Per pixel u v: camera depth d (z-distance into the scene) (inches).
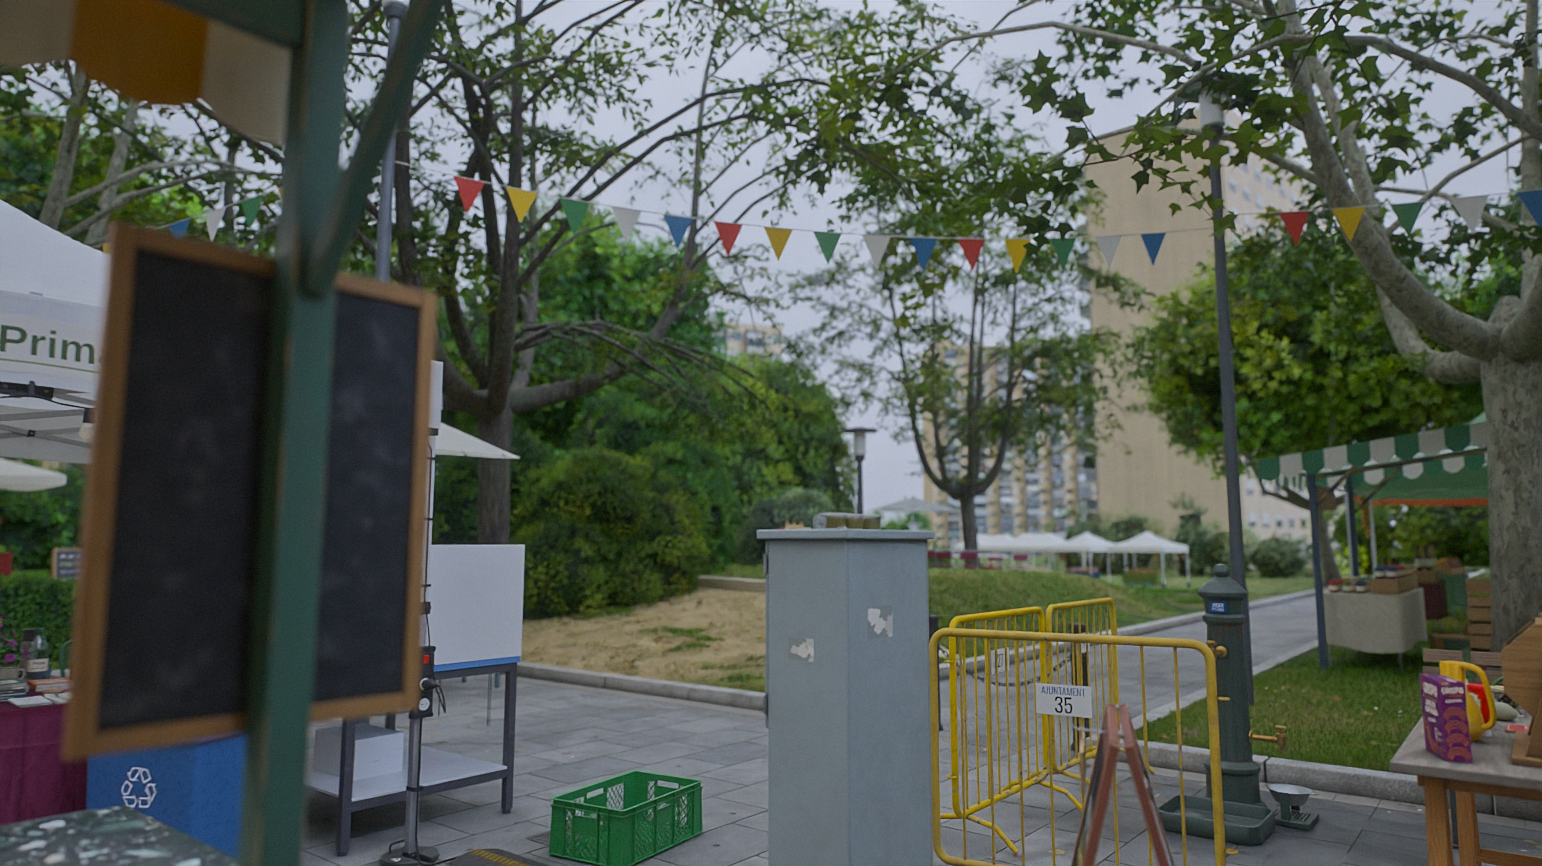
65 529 1149.90
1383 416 1029.06
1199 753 222.86
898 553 123.46
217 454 50.17
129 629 46.49
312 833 175.71
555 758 237.06
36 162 855.30
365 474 56.43
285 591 49.78
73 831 83.31
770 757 118.23
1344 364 1067.91
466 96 402.92
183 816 126.99
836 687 113.13
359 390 56.52
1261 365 1171.47
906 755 121.39
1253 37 289.05
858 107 335.27
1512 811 186.67
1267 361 1085.52
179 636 48.16
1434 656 189.30
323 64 53.49
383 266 267.56
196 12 49.97
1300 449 1095.83
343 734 165.39
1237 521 293.14
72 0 49.44
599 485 519.74
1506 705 125.63
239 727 49.81
